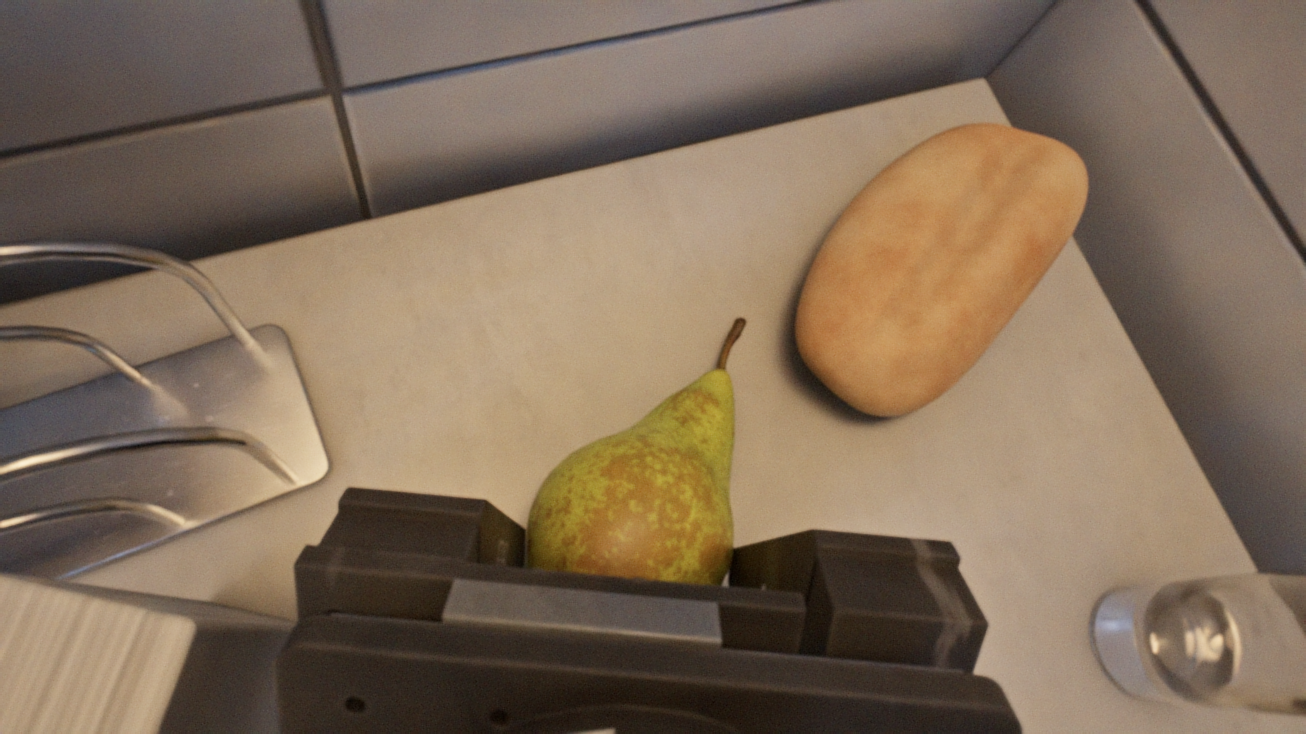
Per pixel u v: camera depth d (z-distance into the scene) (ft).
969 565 0.911
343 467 0.841
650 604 0.404
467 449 0.866
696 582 0.695
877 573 0.460
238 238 0.945
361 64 0.746
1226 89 0.919
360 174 0.919
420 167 0.937
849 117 1.090
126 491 0.789
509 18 0.757
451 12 0.724
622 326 0.940
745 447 0.915
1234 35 0.896
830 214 1.035
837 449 0.932
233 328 0.801
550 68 0.850
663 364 0.933
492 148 0.952
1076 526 0.946
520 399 0.893
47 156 0.720
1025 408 0.987
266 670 0.575
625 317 0.945
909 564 0.470
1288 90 0.861
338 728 0.380
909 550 0.471
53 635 0.398
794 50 0.982
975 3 1.027
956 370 0.857
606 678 0.362
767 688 0.361
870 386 0.844
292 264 0.904
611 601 0.404
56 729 0.386
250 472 0.813
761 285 0.986
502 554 0.585
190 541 0.795
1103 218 1.117
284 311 0.885
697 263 0.983
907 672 0.376
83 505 0.638
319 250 0.914
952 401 0.975
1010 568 0.917
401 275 0.919
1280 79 0.865
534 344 0.917
